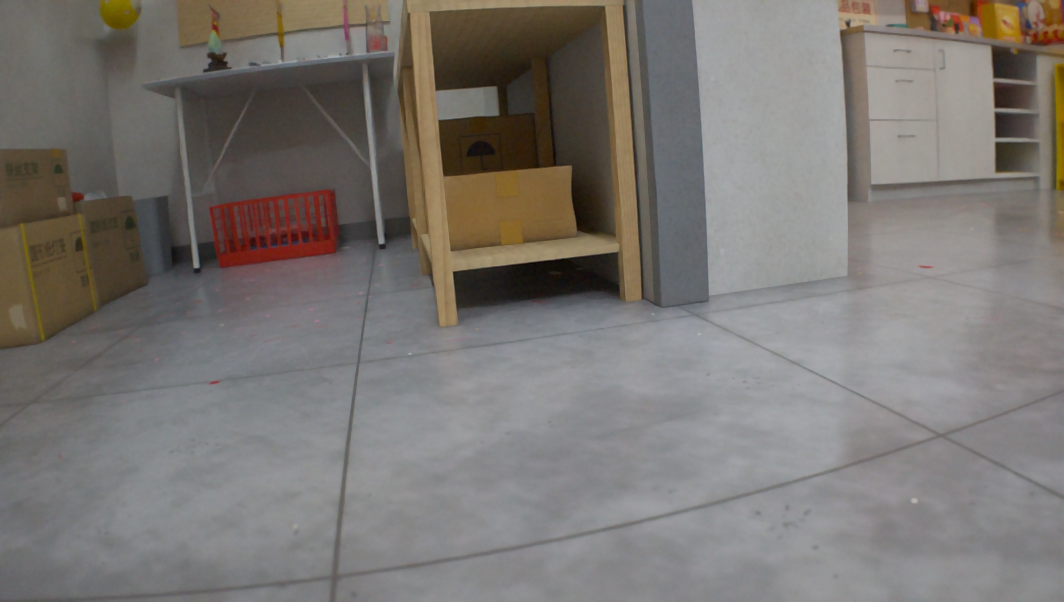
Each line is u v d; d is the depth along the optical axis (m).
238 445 0.734
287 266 2.302
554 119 1.840
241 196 2.840
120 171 2.671
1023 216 2.174
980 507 0.467
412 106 1.752
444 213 1.198
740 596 0.416
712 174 1.264
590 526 0.528
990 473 0.514
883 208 2.668
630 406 0.780
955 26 3.152
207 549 0.510
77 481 0.635
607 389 0.843
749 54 1.237
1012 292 1.115
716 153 1.258
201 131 2.739
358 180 2.961
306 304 1.564
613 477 0.609
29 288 1.336
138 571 0.471
